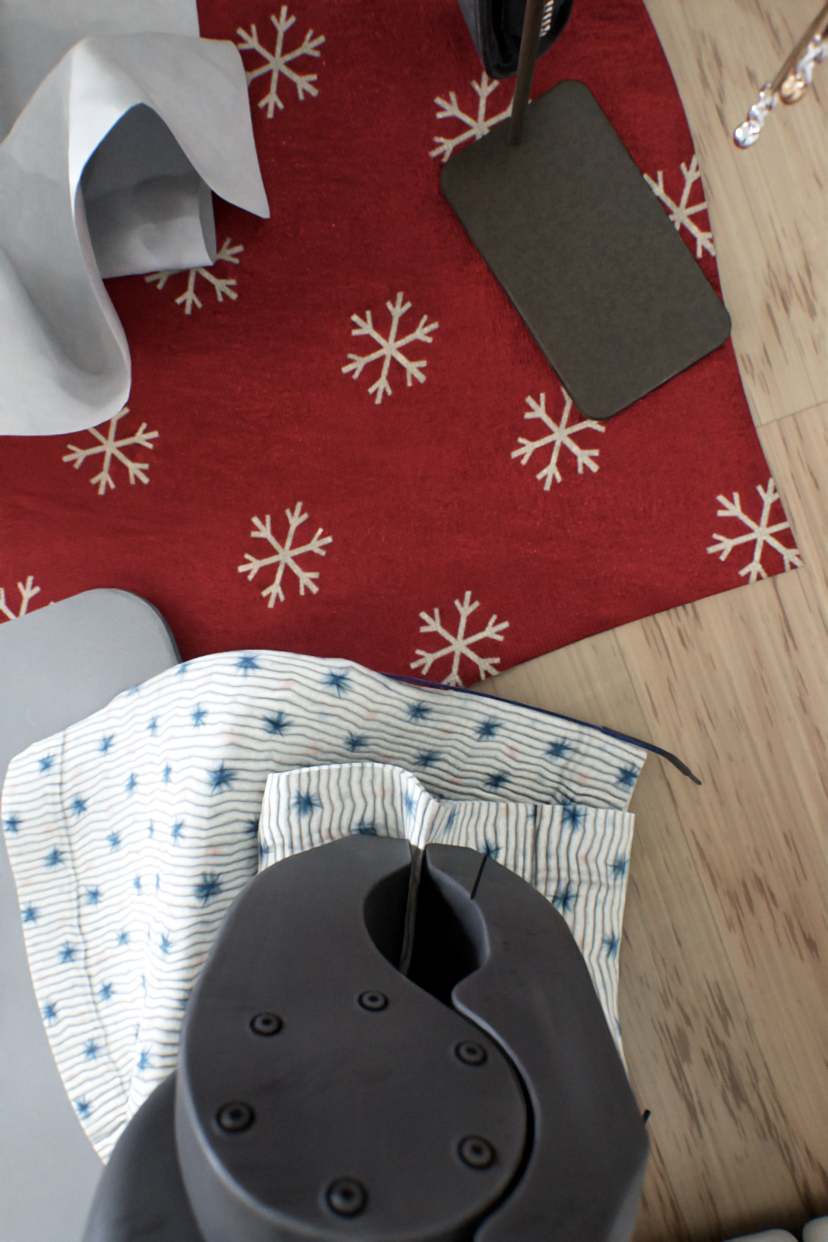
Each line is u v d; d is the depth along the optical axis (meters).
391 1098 0.096
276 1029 0.106
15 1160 0.249
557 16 0.205
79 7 0.223
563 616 0.225
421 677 0.229
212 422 0.232
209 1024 0.106
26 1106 0.248
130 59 0.200
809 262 0.213
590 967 0.209
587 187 0.213
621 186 0.213
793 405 0.215
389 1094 0.097
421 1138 0.090
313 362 0.228
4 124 0.230
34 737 0.239
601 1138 0.093
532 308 0.216
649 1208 0.234
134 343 0.233
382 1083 0.098
